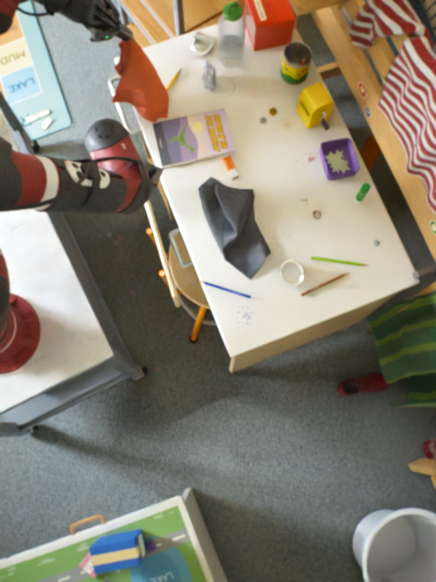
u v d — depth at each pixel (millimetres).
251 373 2193
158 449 2137
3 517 2083
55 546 1642
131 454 2133
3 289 1188
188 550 1641
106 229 2309
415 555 2038
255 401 2172
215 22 2215
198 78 1647
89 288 2035
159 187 2262
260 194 1574
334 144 1583
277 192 1575
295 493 2103
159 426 2154
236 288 1521
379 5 1212
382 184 2347
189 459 2129
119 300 2250
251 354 1739
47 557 1635
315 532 2074
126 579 1623
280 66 1655
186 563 1633
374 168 2361
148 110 1549
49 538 2069
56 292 1534
